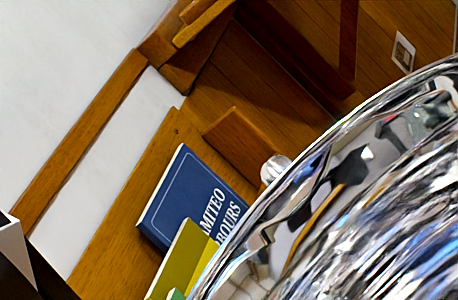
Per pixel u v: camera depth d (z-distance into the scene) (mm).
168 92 1525
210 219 1353
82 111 1343
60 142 1265
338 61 2051
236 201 1426
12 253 242
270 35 1846
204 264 1261
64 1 1463
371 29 2299
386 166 170
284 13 1843
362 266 175
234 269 170
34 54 1337
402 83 164
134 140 1391
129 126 1401
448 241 180
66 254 1163
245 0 1832
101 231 1219
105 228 1228
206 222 1342
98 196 1266
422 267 183
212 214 1363
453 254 184
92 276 1162
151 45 1514
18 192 1164
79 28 1451
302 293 171
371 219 173
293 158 1679
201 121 1537
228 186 1434
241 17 1825
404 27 2479
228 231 1367
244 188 1508
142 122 1430
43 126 1266
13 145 1204
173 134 1455
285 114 1748
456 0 2935
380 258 175
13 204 1146
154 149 1399
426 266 183
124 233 1248
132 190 1310
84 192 1251
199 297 165
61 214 1196
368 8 2367
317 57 1858
